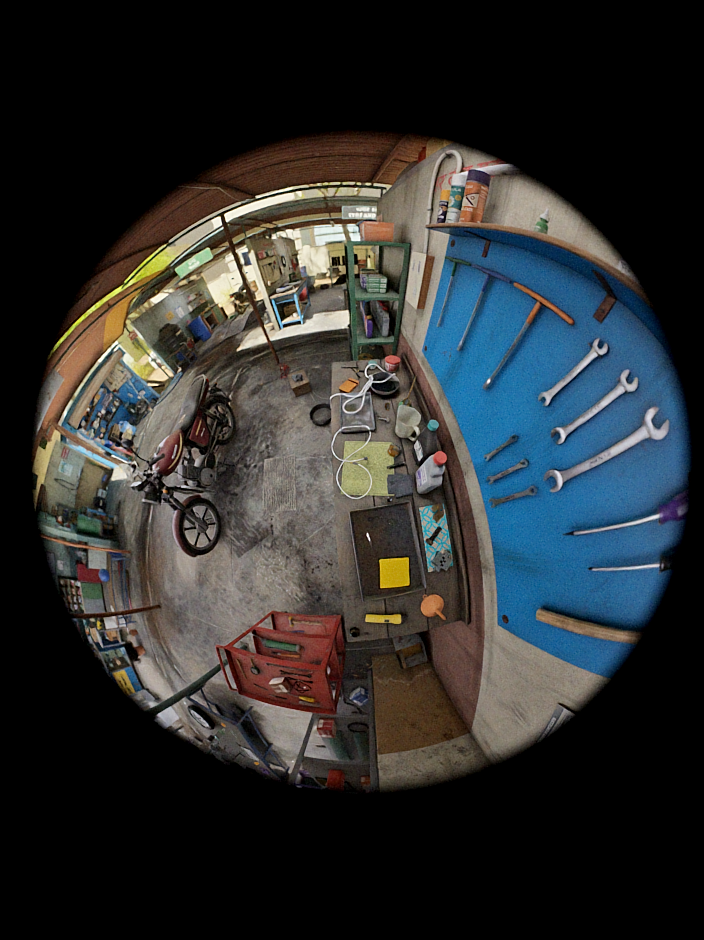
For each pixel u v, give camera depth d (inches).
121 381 57.52
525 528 11.66
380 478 31.09
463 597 20.69
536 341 7.82
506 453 14.54
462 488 25.06
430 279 19.92
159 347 84.31
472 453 20.91
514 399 12.31
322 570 52.27
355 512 28.62
